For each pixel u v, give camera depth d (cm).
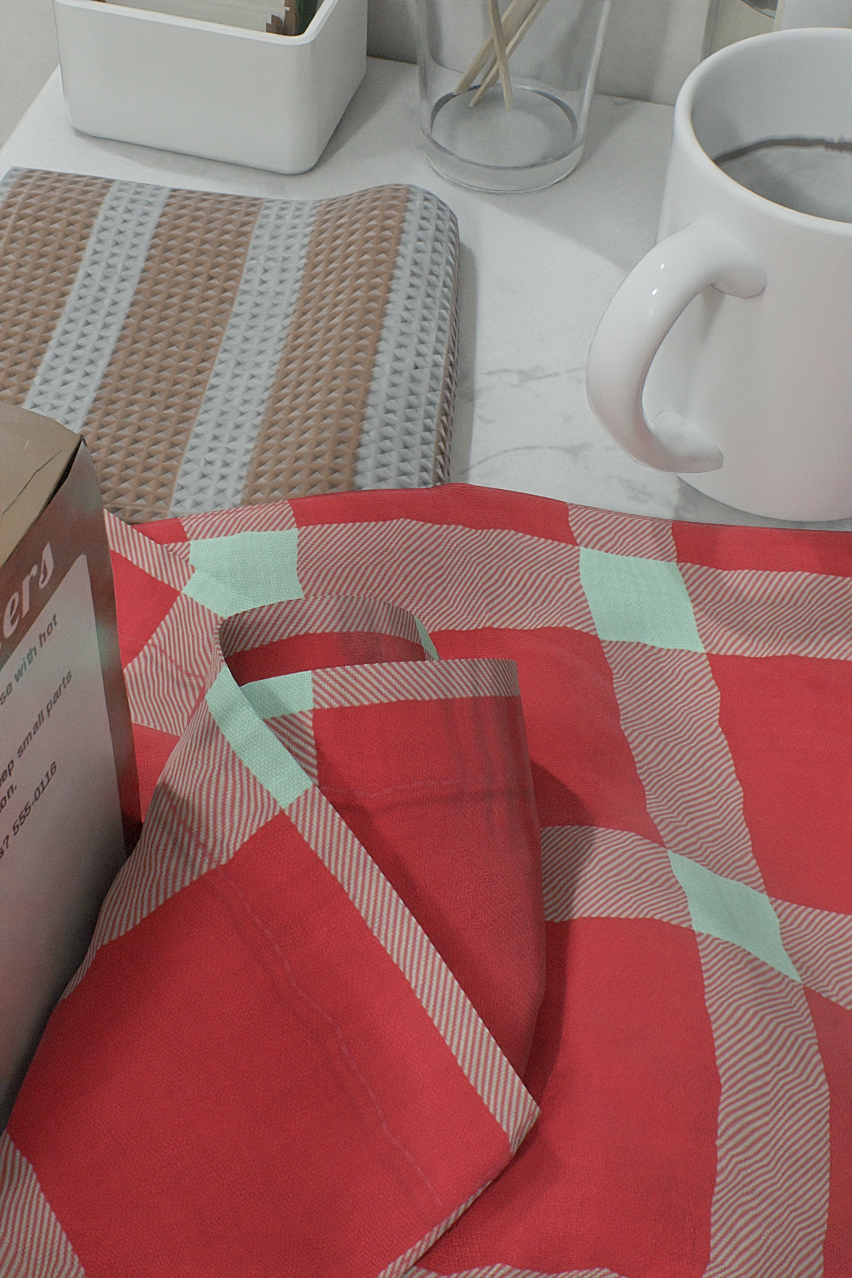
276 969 31.9
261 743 32.5
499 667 35.7
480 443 49.7
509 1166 31.4
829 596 45.4
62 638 28.7
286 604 34.8
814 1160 33.0
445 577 44.2
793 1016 35.1
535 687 42.1
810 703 43.2
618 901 35.9
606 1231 30.7
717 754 42.0
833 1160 33.3
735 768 41.8
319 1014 31.7
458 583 44.2
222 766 32.6
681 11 58.5
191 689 43.3
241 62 55.4
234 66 55.6
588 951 34.9
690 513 47.8
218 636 34.0
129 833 34.3
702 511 47.8
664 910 35.9
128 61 56.8
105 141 59.4
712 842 39.6
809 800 41.3
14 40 67.2
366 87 61.4
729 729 42.6
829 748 42.3
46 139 59.5
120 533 45.0
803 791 41.4
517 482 48.6
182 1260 30.4
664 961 34.7
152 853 32.7
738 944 36.0
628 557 45.9
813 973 37.2
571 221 56.3
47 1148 31.1
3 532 26.4
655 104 60.5
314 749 33.4
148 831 33.0
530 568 44.9
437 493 45.2
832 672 43.8
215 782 32.6
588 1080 32.5
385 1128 30.8
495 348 52.3
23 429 27.8
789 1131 32.9
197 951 32.1
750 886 38.8
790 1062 33.9
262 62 55.1
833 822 40.9
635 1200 31.0
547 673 42.5
